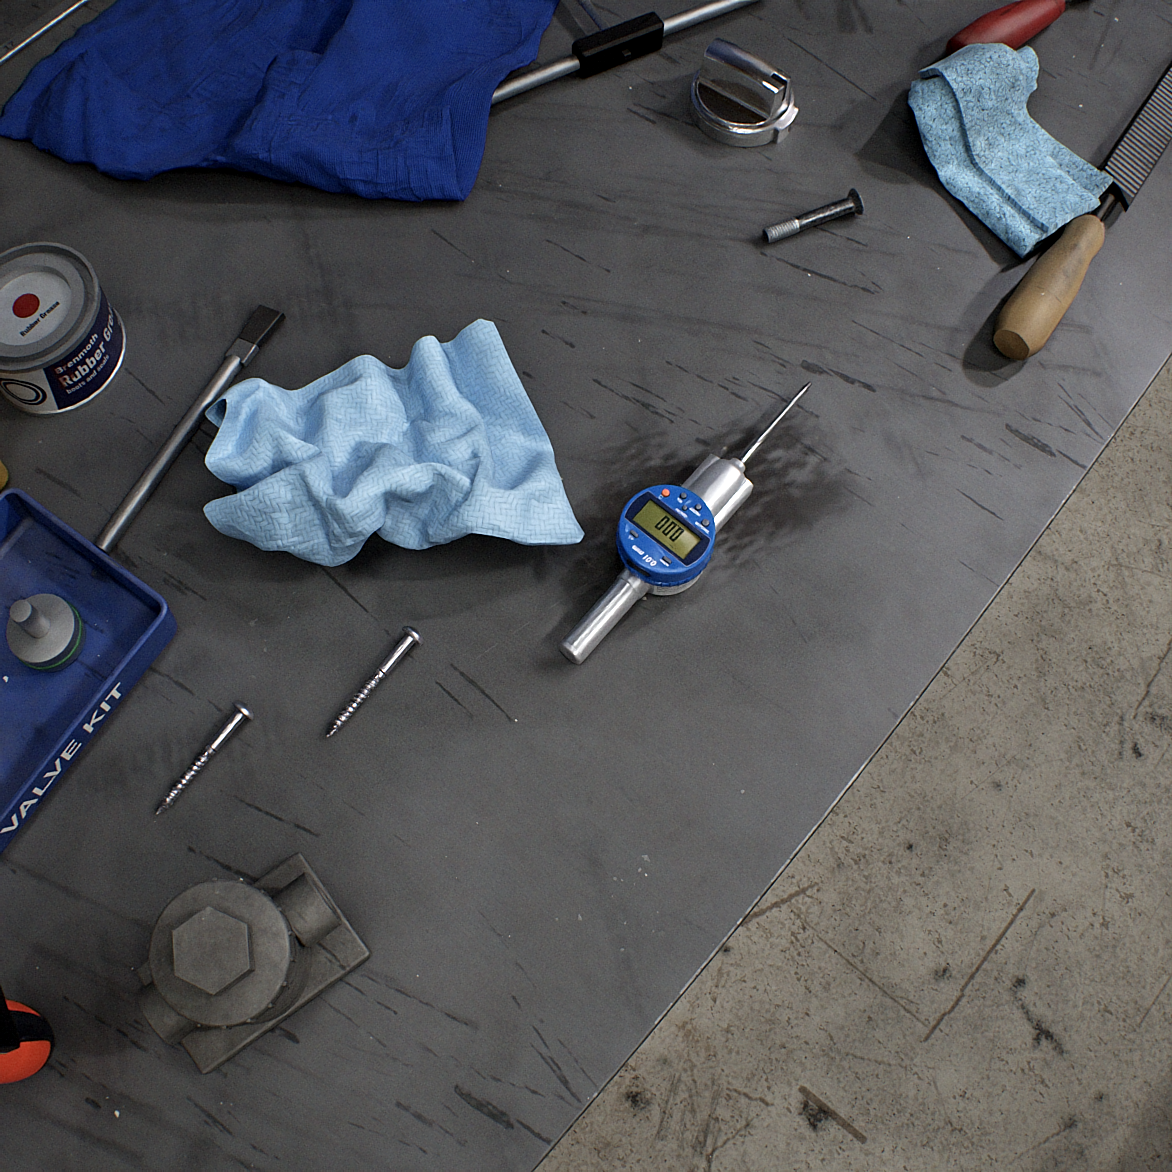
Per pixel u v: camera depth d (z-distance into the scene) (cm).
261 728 58.4
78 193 68.7
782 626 60.7
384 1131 52.5
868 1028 139.6
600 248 67.8
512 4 73.6
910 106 71.9
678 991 54.8
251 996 48.1
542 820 57.3
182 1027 50.2
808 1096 136.9
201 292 66.4
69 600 59.9
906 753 150.7
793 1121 136.0
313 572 61.1
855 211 68.2
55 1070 52.8
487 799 57.5
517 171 69.5
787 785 58.0
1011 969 142.0
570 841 57.0
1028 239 66.9
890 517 62.7
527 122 70.7
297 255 67.3
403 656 59.8
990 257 68.3
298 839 56.7
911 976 141.7
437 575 61.2
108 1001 54.0
